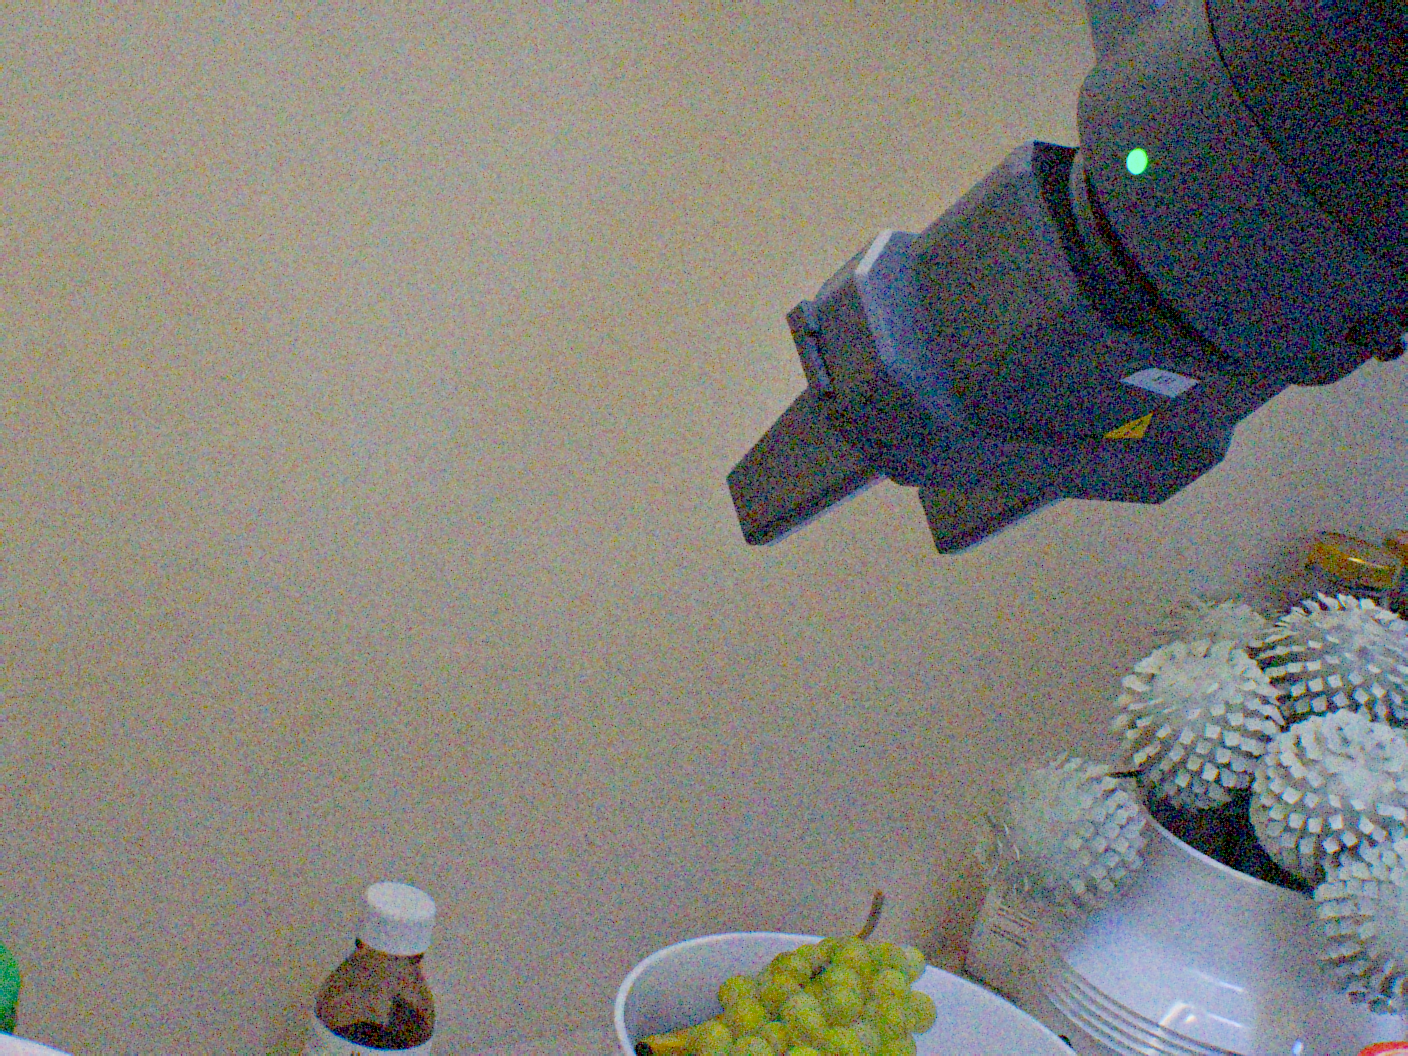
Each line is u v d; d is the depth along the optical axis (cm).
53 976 85.9
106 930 86.9
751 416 99.3
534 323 89.4
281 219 80.0
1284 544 132.6
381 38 79.7
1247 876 97.1
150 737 84.8
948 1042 99.2
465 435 89.3
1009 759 122.3
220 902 90.2
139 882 87.1
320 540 86.7
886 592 109.9
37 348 75.5
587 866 103.6
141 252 76.8
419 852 96.4
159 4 73.5
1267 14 42.9
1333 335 45.7
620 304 92.0
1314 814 93.4
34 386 76.0
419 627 91.6
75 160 73.7
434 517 89.9
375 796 93.5
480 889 99.7
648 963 93.6
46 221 73.9
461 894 99.0
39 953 85.1
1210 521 126.3
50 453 77.4
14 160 72.2
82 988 87.1
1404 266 43.8
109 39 72.8
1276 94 42.8
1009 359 48.4
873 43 95.4
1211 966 98.4
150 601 82.5
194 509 82.3
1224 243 44.6
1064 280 47.3
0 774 80.9
